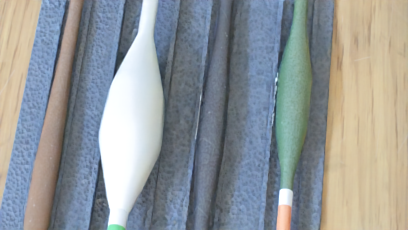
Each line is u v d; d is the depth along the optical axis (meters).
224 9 0.469
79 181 0.443
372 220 0.444
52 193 0.432
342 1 0.488
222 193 0.443
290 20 0.479
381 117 0.464
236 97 0.462
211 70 0.455
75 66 0.466
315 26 0.474
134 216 0.438
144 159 0.425
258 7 0.482
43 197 0.428
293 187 0.445
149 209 0.432
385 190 0.450
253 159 0.450
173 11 0.479
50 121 0.442
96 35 0.473
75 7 0.468
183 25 0.476
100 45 0.471
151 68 0.440
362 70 0.473
